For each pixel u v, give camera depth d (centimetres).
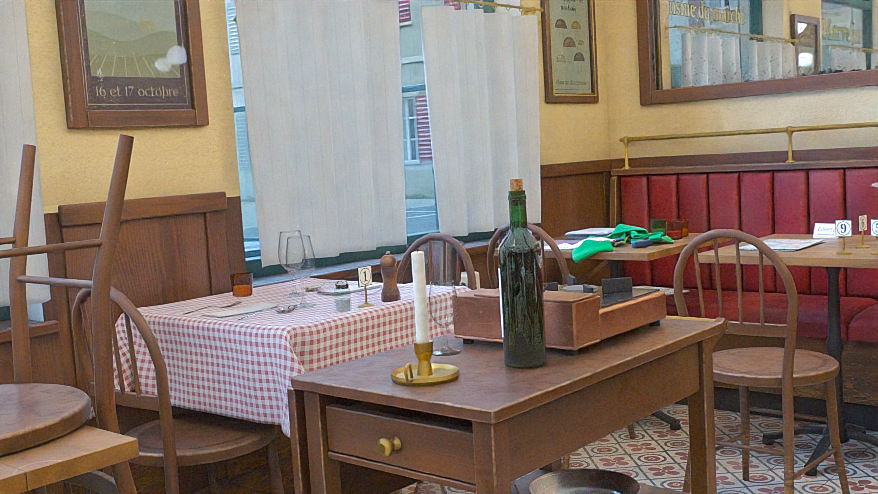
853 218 401.8
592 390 164.3
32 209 256.0
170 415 230.8
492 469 142.9
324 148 331.1
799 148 425.5
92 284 157.6
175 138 298.5
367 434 161.5
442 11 377.5
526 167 425.3
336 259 368.9
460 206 385.0
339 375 168.0
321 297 284.9
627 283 194.4
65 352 273.1
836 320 339.3
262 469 324.6
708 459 195.4
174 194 298.7
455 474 149.4
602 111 482.2
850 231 310.5
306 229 333.4
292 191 319.5
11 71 250.7
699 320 205.5
